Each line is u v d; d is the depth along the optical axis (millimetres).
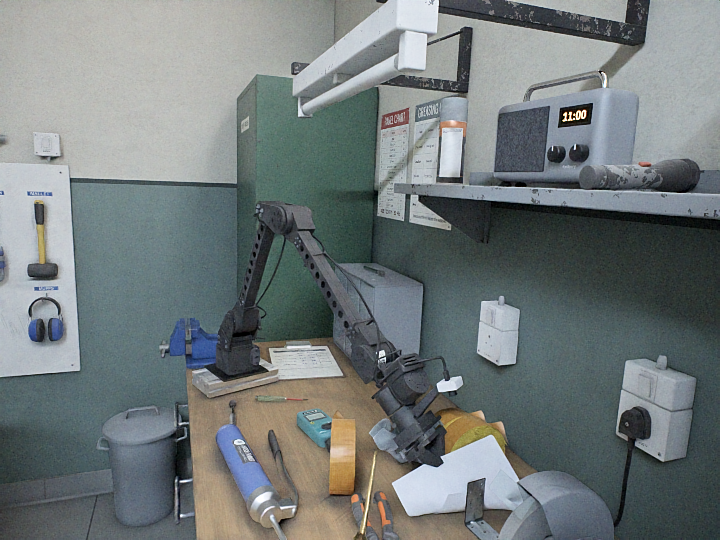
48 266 2103
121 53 2131
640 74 844
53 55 2051
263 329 1904
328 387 1495
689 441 777
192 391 1430
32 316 2169
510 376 1192
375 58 816
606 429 927
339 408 1359
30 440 2268
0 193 2053
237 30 2268
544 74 1061
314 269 1114
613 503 916
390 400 948
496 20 747
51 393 2264
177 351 1616
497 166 975
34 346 2191
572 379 1005
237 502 949
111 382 2343
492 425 1057
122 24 2114
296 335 1953
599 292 936
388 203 1835
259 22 2294
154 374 2403
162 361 2405
